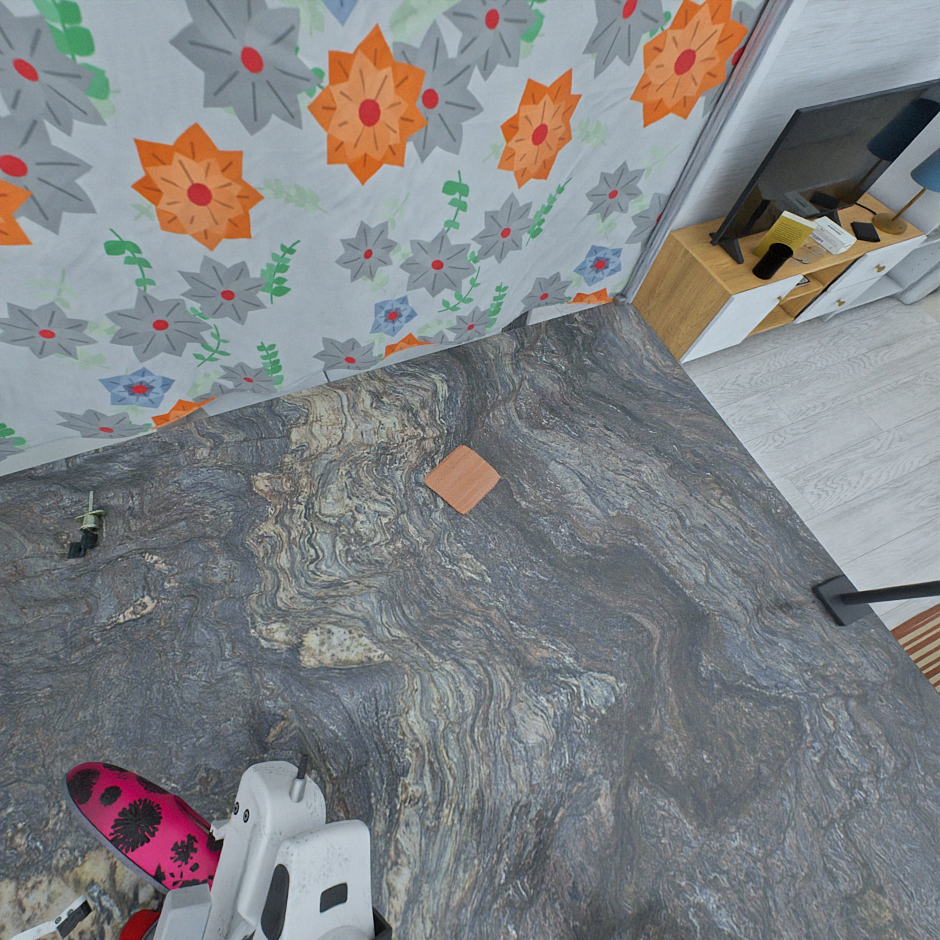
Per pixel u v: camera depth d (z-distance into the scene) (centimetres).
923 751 54.6
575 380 81.6
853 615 61.2
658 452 74.6
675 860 49.1
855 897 48.0
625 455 74.1
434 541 66.2
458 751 53.6
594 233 76.1
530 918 46.6
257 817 30.6
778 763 53.7
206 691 56.0
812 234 163.7
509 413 77.7
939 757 54.4
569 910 47.0
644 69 54.5
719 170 148.5
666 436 76.1
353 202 53.9
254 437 74.2
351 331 72.2
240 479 70.4
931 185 149.6
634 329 88.2
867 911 47.4
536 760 53.3
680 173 68.3
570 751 53.8
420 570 64.0
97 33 34.3
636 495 70.6
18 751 52.6
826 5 111.8
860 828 50.8
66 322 53.1
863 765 53.8
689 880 48.3
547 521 68.1
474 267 69.4
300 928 23.9
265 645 58.8
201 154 44.3
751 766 53.5
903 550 158.3
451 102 48.4
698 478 72.3
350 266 61.1
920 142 161.2
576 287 87.3
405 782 52.0
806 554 66.5
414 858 48.7
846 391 192.8
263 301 62.1
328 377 92.1
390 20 41.0
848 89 139.4
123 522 66.5
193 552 64.6
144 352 62.2
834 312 207.3
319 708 55.4
